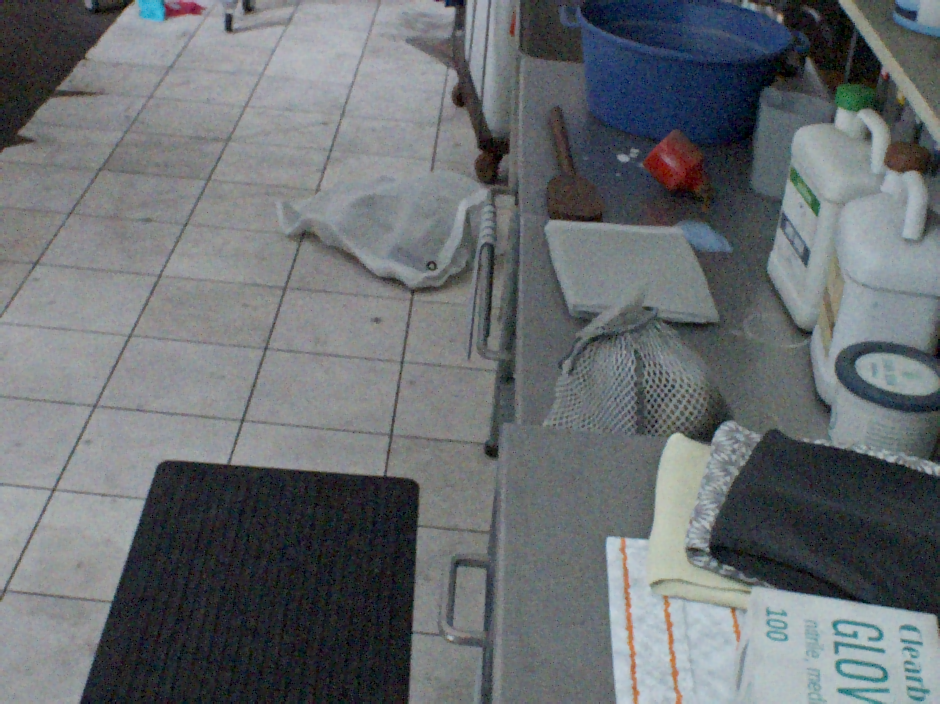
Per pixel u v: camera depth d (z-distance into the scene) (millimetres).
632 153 2440
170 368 3420
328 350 3564
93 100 4919
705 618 1022
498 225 4308
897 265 1642
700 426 1516
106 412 3229
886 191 1741
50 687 2457
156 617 2630
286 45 5620
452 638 1128
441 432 3285
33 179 4301
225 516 2918
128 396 3295
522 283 1973
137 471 3042
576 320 1893
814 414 1736
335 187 4255
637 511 1137
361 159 4663
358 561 2835
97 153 4517
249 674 2526
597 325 1543
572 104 2631
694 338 1879
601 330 1541
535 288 1963
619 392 1512
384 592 2759
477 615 2735
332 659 2577
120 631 2591
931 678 877
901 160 1709
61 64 5224
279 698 2477
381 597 2745
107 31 5587
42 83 5035
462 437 3274
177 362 3447
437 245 4053
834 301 1738
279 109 4999
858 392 1543
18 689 2444
